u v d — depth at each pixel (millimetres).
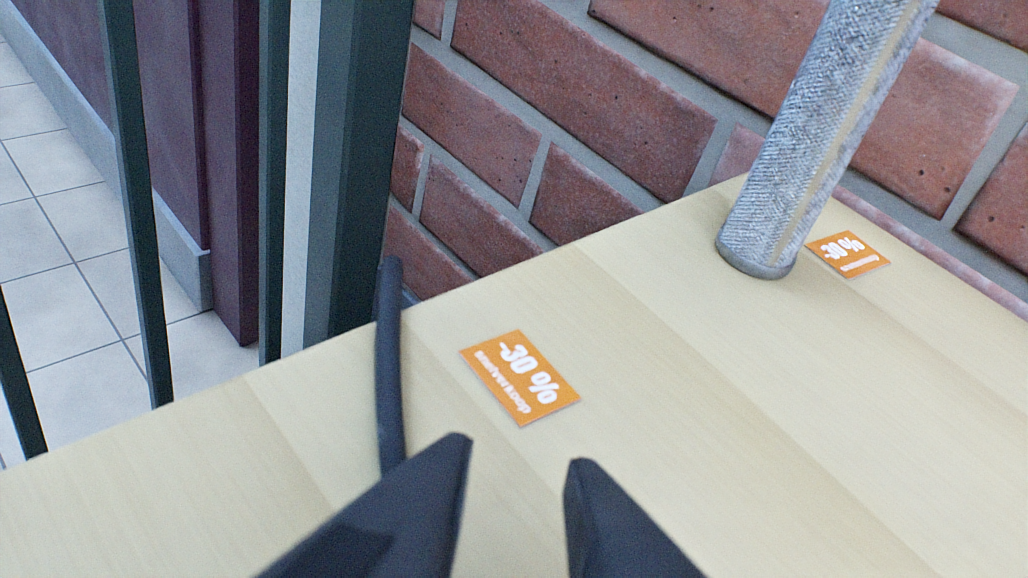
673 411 220
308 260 704
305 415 193
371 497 111
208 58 935
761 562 187
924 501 213
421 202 623
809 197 256
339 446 188
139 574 154
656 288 262
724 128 393
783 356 248
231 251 1080
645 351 236
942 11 301
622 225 287
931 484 218
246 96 917
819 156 246
